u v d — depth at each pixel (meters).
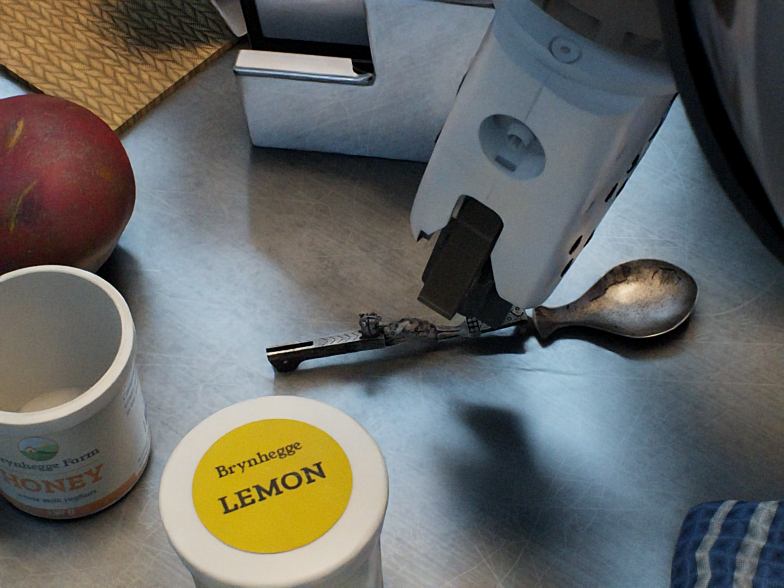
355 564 0.568
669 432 0.667
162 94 0.786
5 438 0.617
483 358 0.692
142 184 0.758
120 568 0.643
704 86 0.268
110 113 0.780
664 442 0.664
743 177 0.268
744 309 0.700
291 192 0.751
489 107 0.512
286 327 0.707
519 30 0.500
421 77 0.705
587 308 0.703
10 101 0.703
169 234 0.740
